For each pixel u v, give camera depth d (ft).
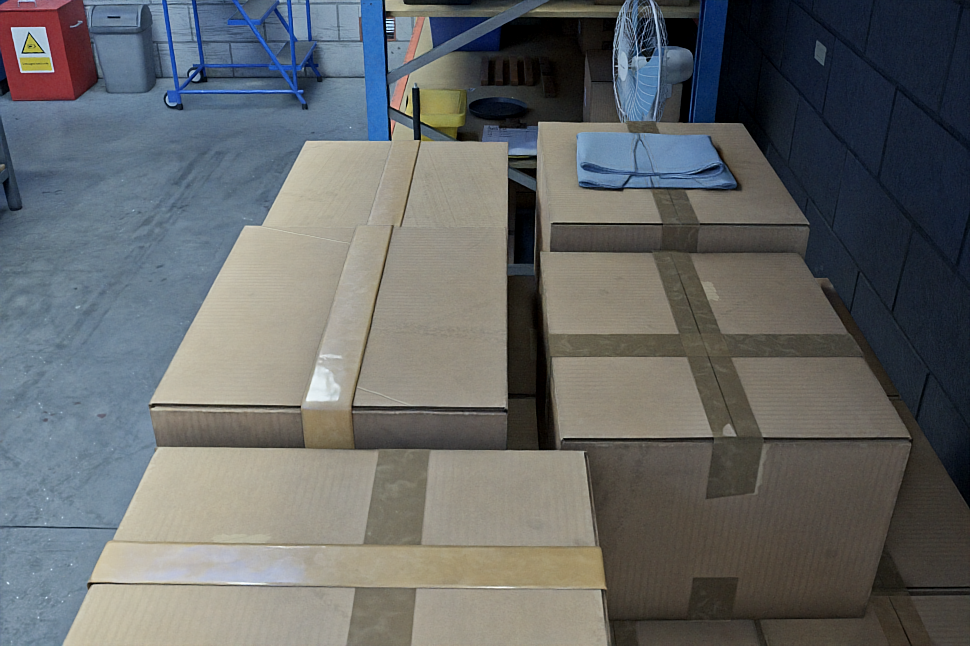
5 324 11.349
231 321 3.505
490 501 2.843
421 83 13.398
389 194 4.792
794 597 3.437
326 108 18.209
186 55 19.735
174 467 2.973
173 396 3.099
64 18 18.179
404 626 2.428
